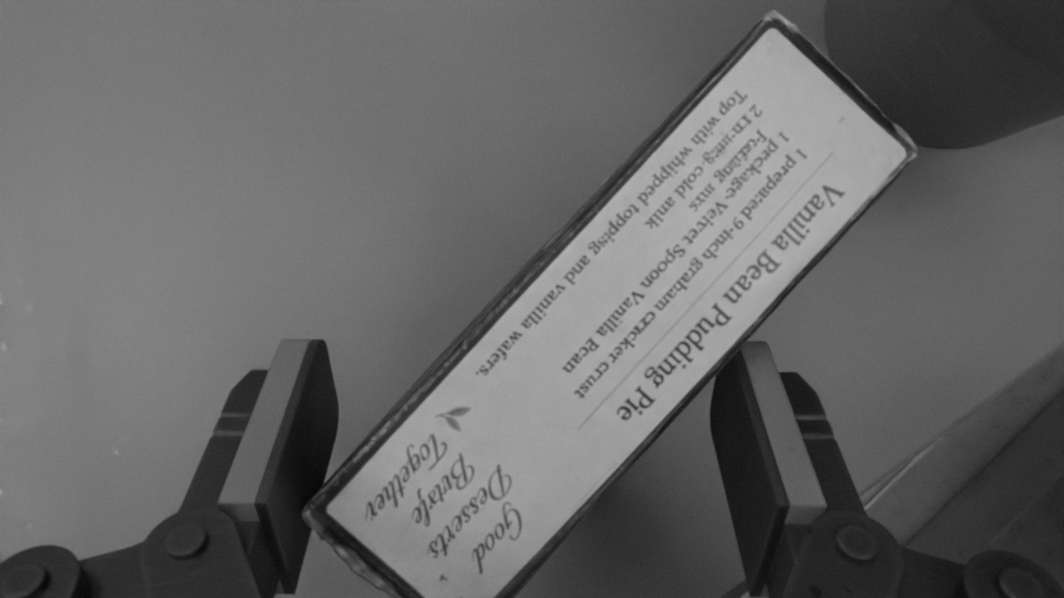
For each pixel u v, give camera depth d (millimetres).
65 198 214
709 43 212
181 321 212
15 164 215
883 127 122
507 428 123
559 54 213
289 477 117
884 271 210
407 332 211
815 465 116
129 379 212
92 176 214
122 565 103
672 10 213
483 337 122
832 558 98
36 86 215
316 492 126
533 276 122
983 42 151
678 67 212
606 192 122
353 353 211
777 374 126
